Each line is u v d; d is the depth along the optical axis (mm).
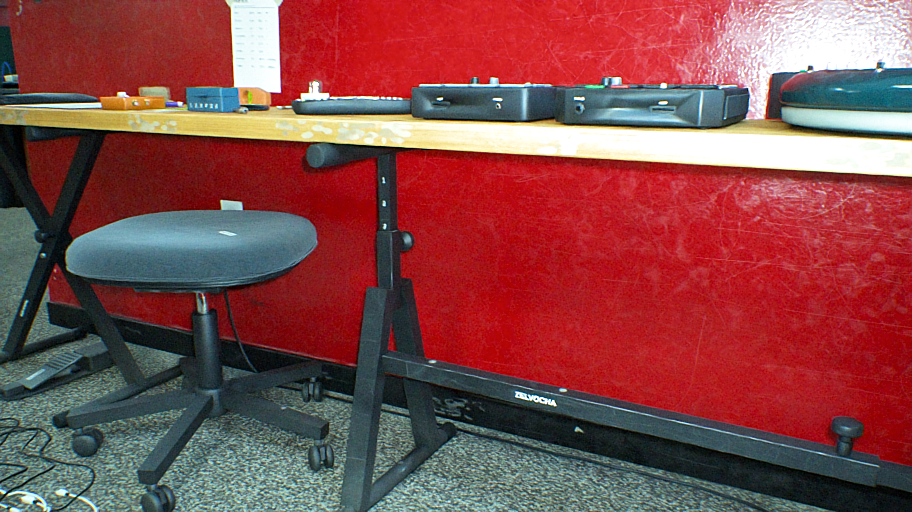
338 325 1723
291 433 1559
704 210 1275
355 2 1509
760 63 1184
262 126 1119
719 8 1194
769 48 1173
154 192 1917
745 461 1332
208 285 1258
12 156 1818
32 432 1564
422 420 1413
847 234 1179
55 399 1725
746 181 1233
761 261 1250
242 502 1305
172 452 1303
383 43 1500
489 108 976
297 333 1790
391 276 1241
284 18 1601
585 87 928
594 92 879
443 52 1441
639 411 1024
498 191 1452
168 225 1456
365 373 1234
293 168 1682
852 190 1162
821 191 1183
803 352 1251
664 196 1302
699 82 1233
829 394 1246
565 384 1478
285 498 1317
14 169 1803
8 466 1426
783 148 743
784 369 1272
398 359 1216
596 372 1440
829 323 1221
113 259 1238
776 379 1282
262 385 1585
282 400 1719
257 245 1281
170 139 1847
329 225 1670
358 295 1675
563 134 865
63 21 1935
